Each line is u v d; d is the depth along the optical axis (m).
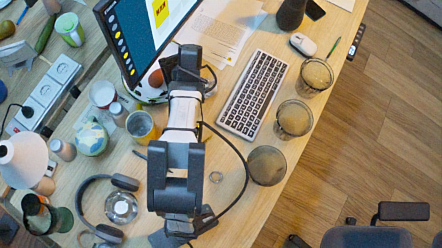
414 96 1.817
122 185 0.812
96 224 0.846
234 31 1.048
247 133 0.929
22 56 0.906
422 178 1.653
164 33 0.763
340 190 1.621
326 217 1.574
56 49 0.986
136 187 0.832
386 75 1.850
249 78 0.980
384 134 1.728
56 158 0.897
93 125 0.846
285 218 1.568
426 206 0.947
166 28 0.756
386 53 1.902
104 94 0.921
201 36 1.036
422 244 1.532
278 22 1.031
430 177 1.657
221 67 1.005
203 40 1.032
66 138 0.917
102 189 0.877
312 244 1.530
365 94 1.800
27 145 0.525
